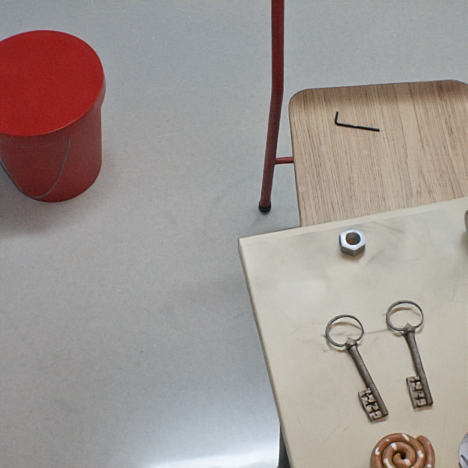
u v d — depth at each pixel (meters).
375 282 1.335
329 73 2.482
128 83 2.478
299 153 1.797
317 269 1.347
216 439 2.008
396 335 1.295
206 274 2.201
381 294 1.326
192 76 2.485
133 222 2.272
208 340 2.120
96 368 2.091
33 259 2.228
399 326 1.302
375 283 1.335
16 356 2.108
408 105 1.848
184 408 2.043
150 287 2.187
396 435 1.191
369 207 1.736
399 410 1.243
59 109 2.074
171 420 2.030
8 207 2.299
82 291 2.185
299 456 1.215
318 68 2.491
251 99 2.445
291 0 2.611
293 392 1.258
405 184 1.759
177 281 2.193
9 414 2.042
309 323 1.307
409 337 1.281
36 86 2.108
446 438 1.223
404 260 1.352
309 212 1.733
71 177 2.232
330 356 1.282
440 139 1.808
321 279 1.339
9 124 2.057
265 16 2.584
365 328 1.301
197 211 2.284
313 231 1.377
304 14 2.585
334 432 1.230
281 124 2.404
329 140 1.810
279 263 1.353
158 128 2.405
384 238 1.370
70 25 2.582
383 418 1.238
